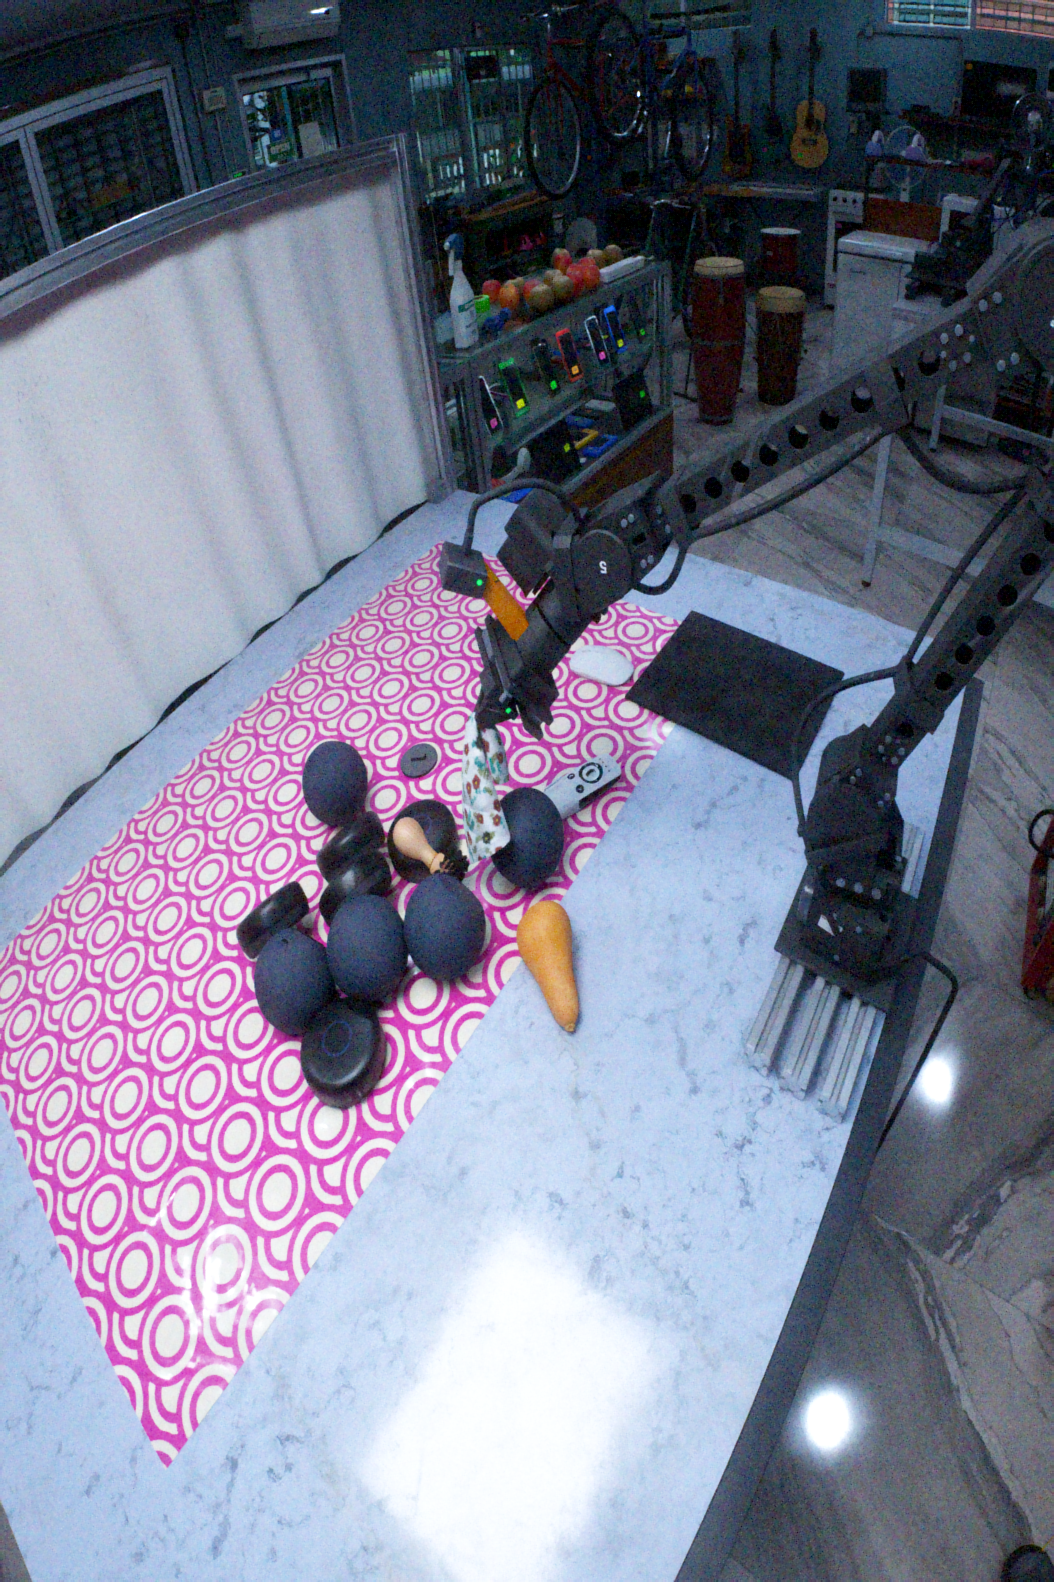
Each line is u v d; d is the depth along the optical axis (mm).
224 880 922
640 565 583
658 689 1057
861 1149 598
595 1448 474
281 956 715
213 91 3734
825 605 1166
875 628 1108
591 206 7059
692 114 5832
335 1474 473
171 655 1215
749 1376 492
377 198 1290
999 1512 830
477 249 5642
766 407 3968
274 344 1209
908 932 694
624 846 877
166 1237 609
